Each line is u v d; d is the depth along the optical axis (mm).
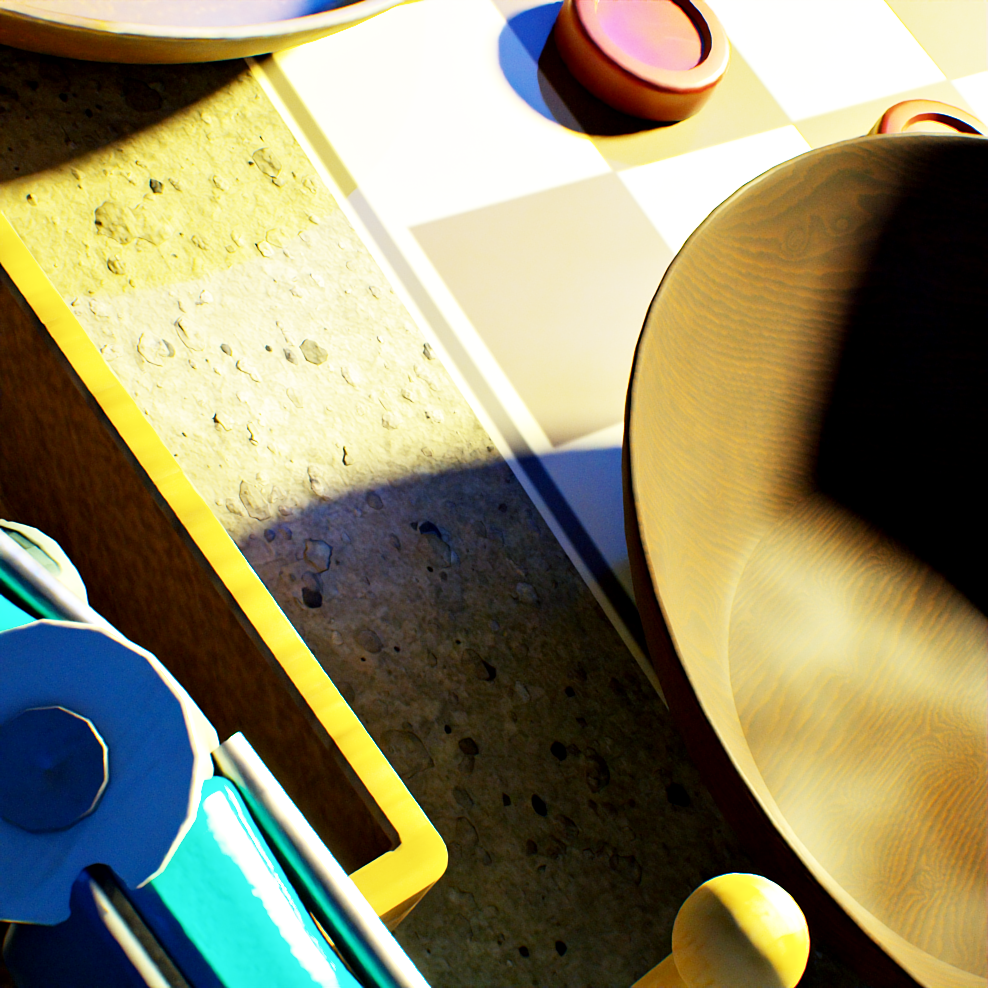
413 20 389
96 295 326
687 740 272
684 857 307
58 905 71
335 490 322
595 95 394
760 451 345
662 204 386
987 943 316
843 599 345
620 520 339
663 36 399
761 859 265
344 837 250
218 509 312
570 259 369
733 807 263
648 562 270
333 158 361
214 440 319
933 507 364
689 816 312
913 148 343
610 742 314
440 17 393
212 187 348
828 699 331
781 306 341
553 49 399
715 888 178
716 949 175
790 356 346
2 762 72
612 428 350
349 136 366
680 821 311
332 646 305
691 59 399
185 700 73
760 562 342
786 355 345
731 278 326
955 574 357
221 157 352
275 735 254
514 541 329
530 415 345
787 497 352
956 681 344
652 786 312
